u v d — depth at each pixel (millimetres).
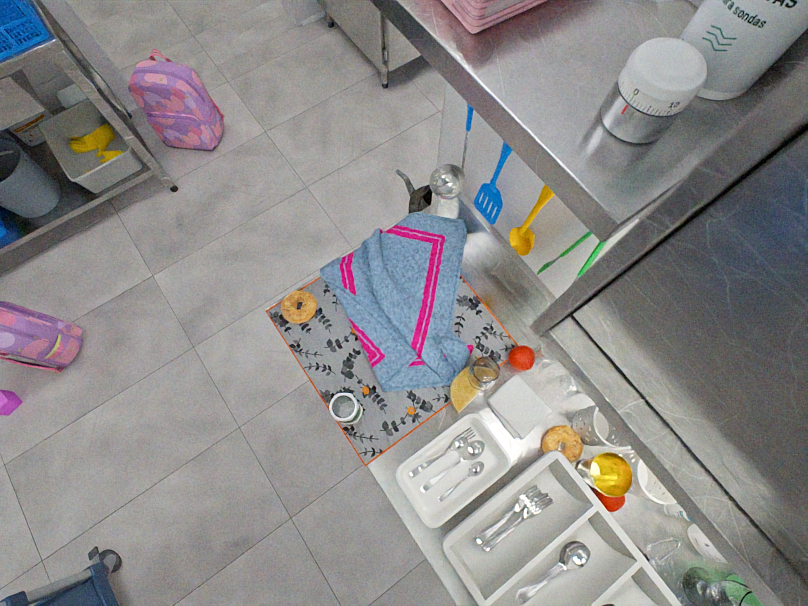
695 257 257
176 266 2099
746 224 220
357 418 989
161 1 2684
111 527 1726
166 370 1933
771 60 355
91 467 1798
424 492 963
